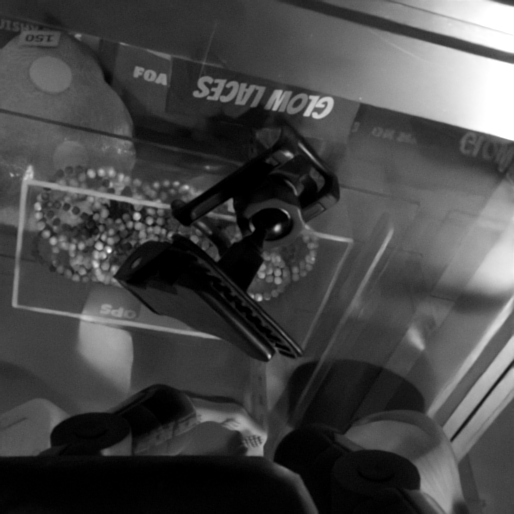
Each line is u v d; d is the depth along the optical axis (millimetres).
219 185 360
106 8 324
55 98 610
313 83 351
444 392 504
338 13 332
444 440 472
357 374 1018
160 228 555
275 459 183
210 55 340
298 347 334
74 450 154
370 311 1110
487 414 511
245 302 317
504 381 488
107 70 1234
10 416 484
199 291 306
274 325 324
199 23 330
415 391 540
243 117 684
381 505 155
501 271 461
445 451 467
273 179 361
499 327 463
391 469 166
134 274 370
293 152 348
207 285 307
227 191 361
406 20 330
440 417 523
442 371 508
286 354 344
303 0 331
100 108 631
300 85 351
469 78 351
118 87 1061
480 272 484
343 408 971
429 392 520
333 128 694
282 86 664
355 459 171
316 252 590
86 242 556
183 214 369
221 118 684
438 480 456
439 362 514
